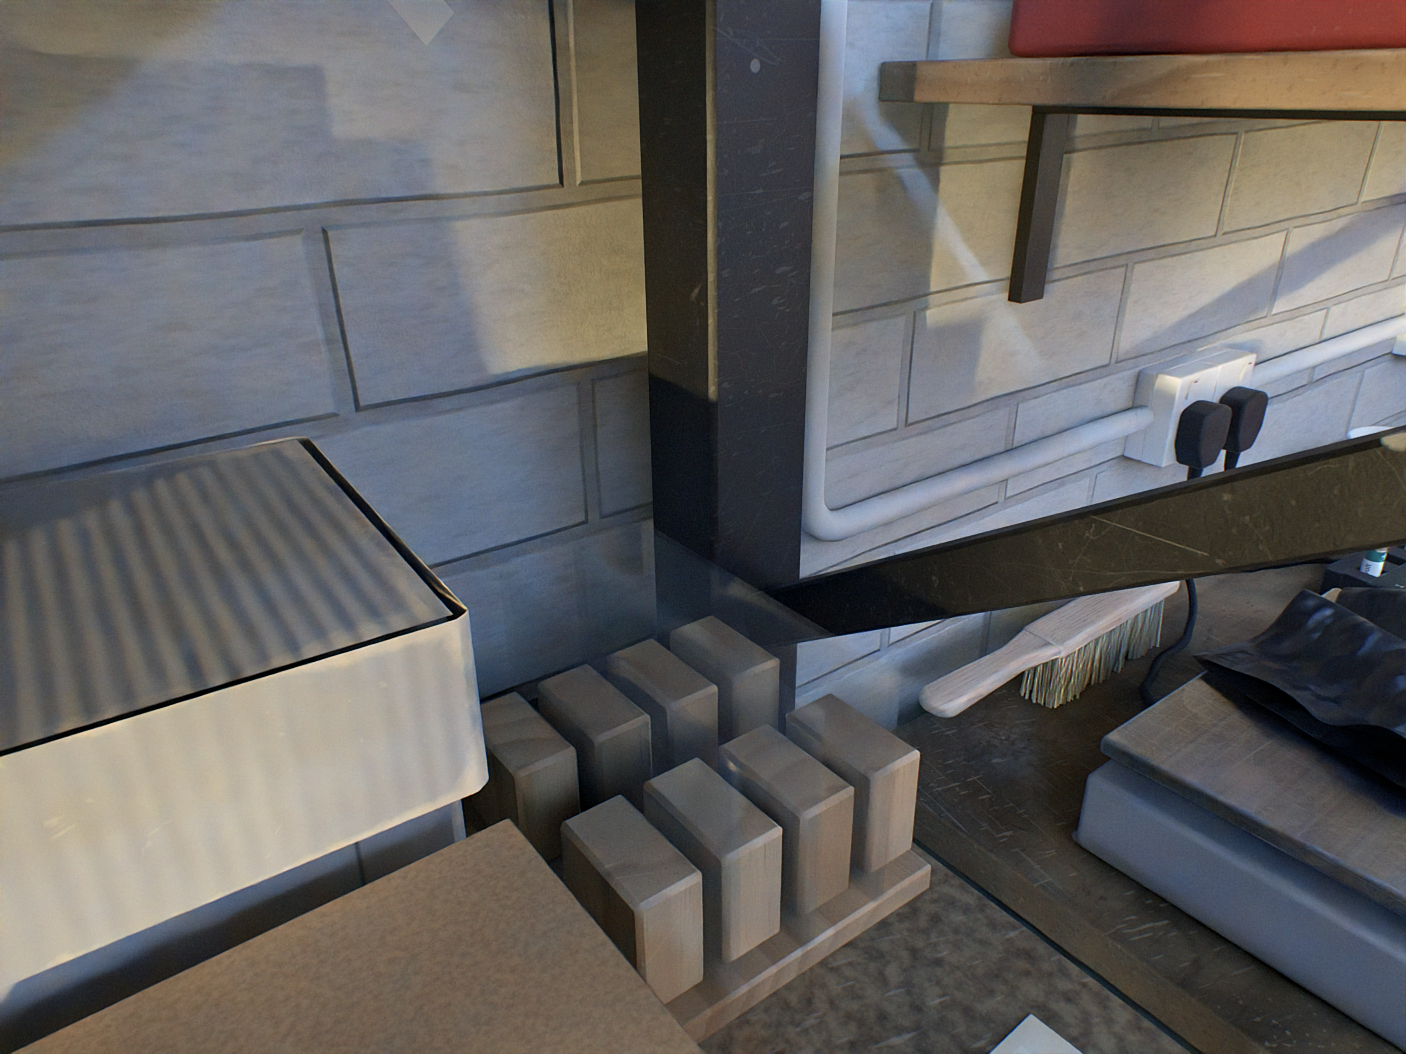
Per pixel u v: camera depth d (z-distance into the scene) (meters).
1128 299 0.781
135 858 0.225
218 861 0.237
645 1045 0.200
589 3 0.445
